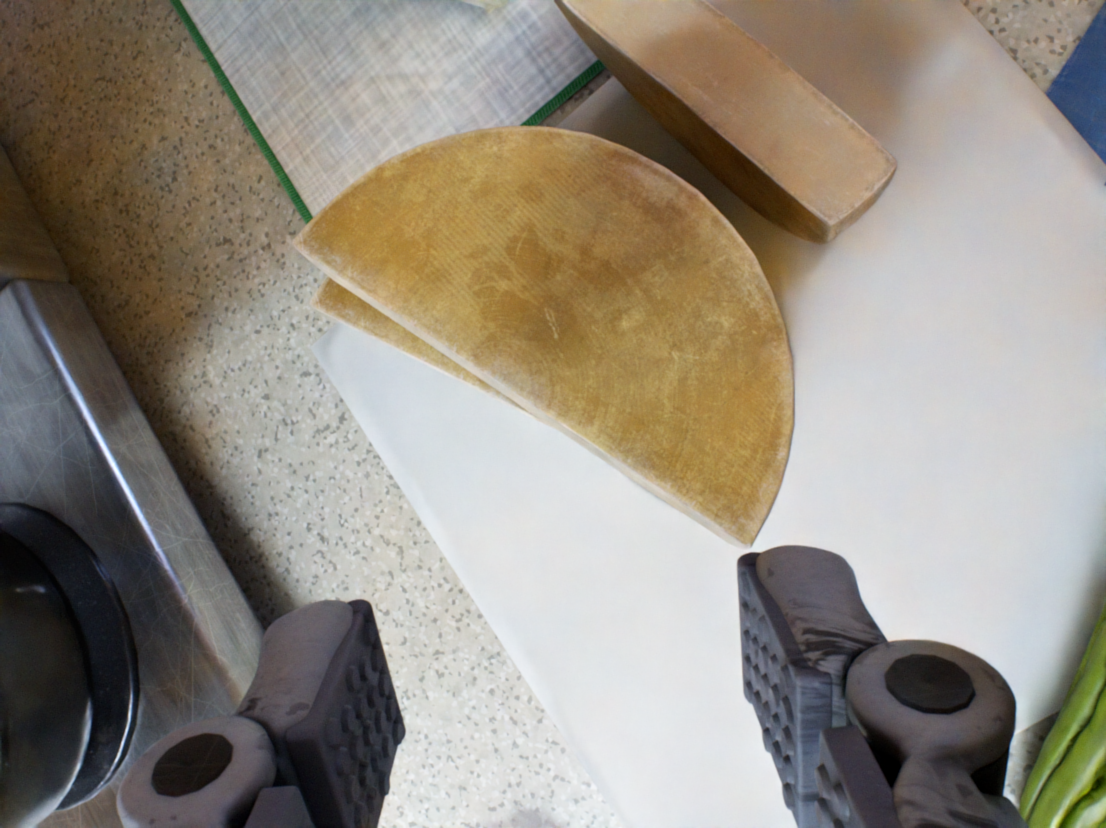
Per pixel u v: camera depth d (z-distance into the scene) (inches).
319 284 14.78
